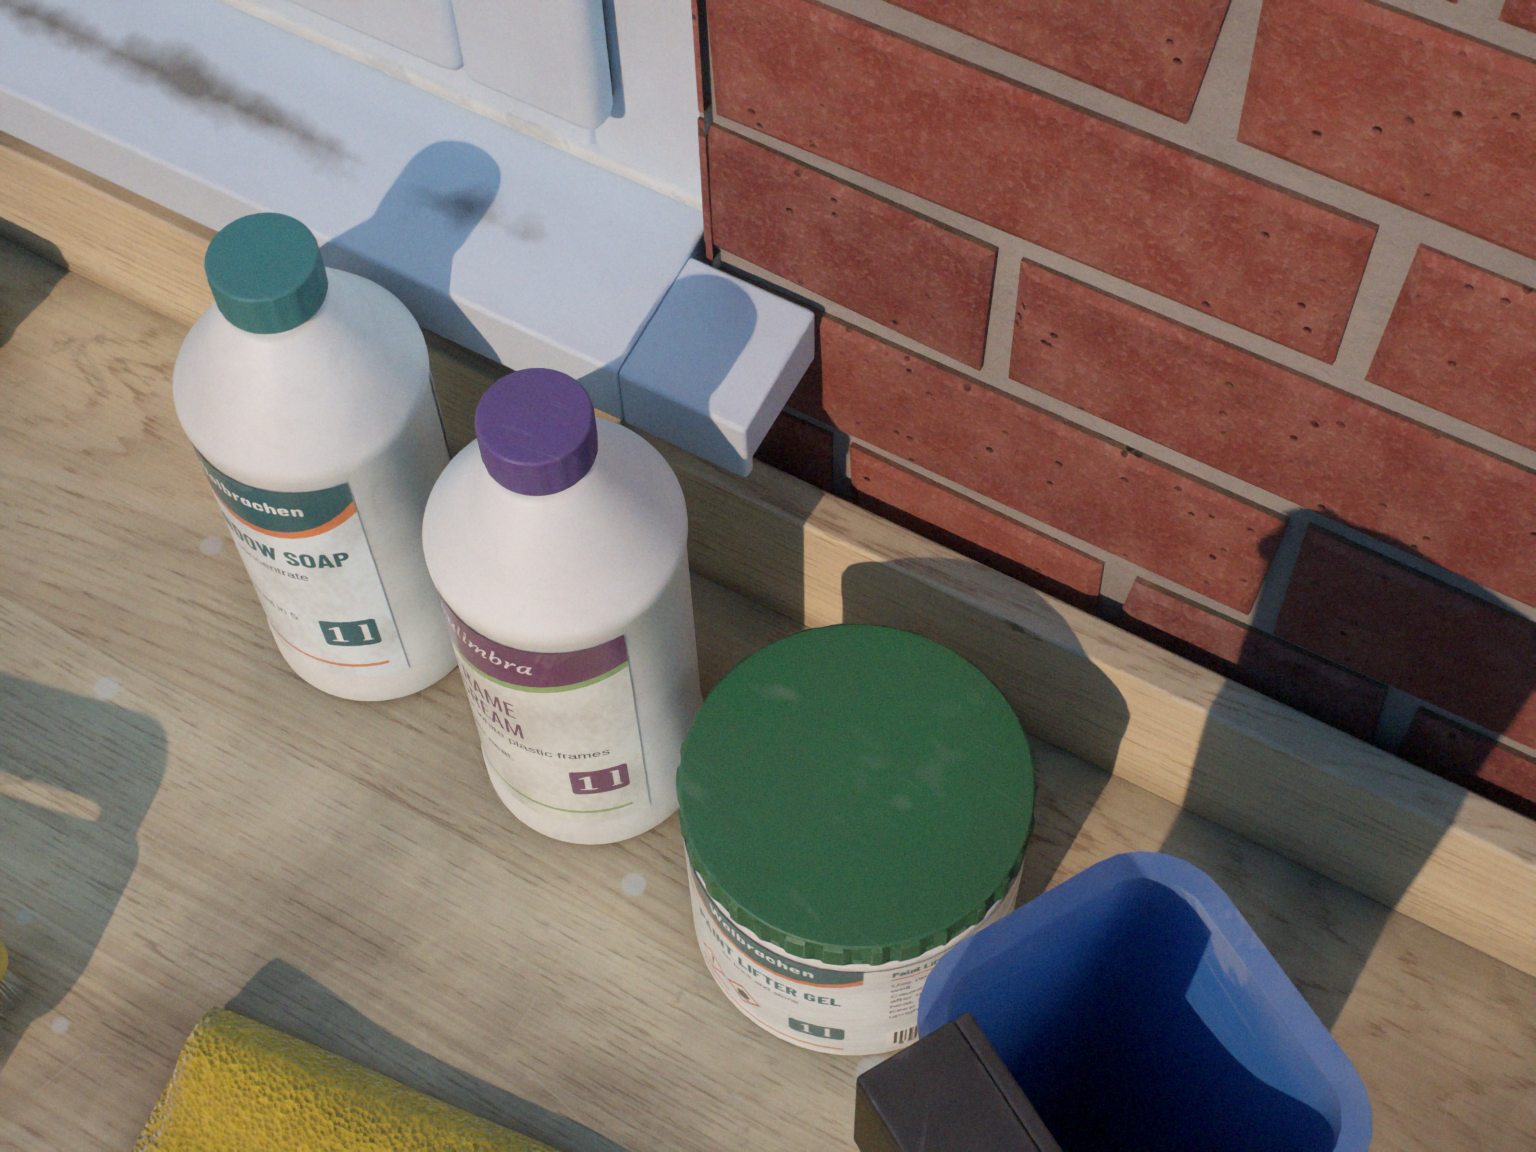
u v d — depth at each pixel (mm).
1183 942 555
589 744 790
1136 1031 616
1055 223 675
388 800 879
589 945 848
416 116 820
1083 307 701
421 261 797
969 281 720
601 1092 820
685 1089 820
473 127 816
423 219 803
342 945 849
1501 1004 833
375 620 843
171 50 840
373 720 896
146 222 929
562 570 710
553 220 797
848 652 782
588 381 789
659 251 790
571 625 719
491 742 820
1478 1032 828
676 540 735
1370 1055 824
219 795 881
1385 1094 816
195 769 886
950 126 664
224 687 904
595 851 867
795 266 764
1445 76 554
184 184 827
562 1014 835
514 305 787
